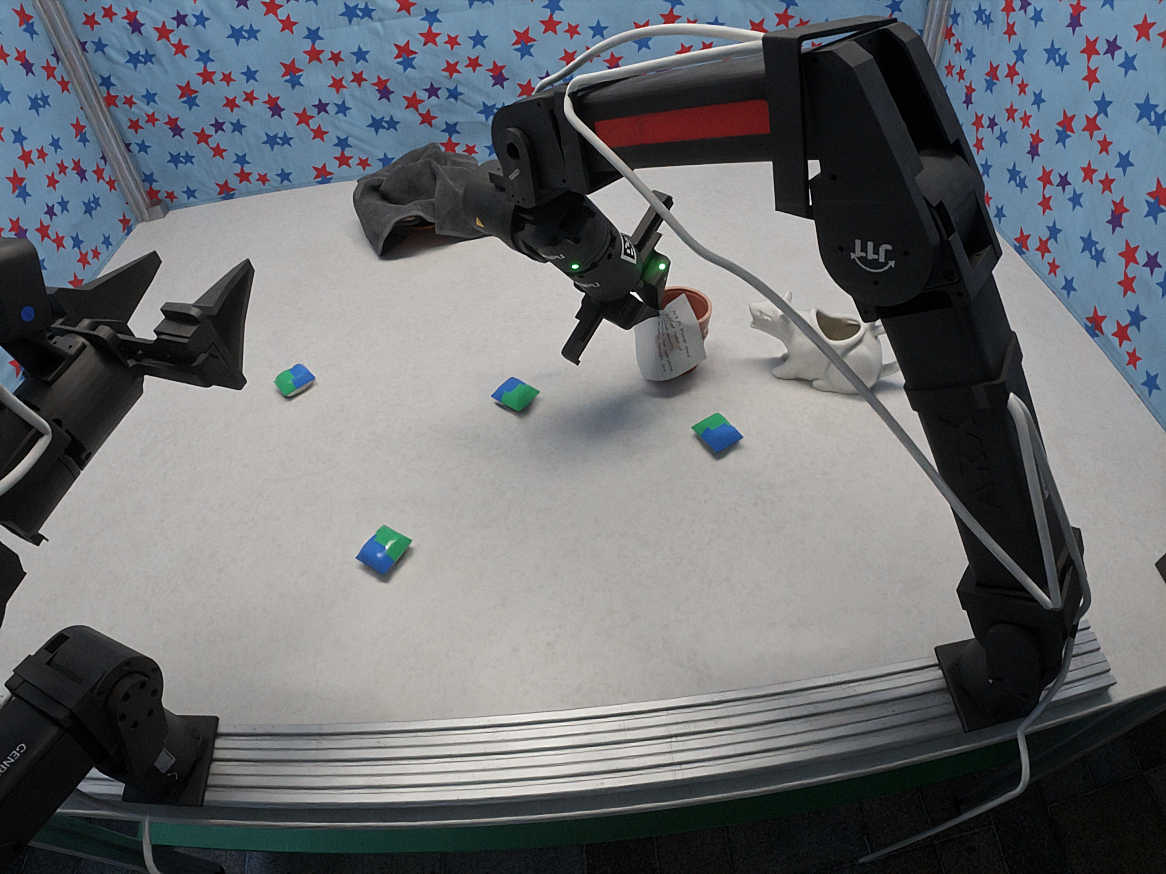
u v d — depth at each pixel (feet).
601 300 1.826
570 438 2.147
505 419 2.218
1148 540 1.738
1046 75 2.388
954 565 1.748
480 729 1.460
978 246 0.968
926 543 1.805
